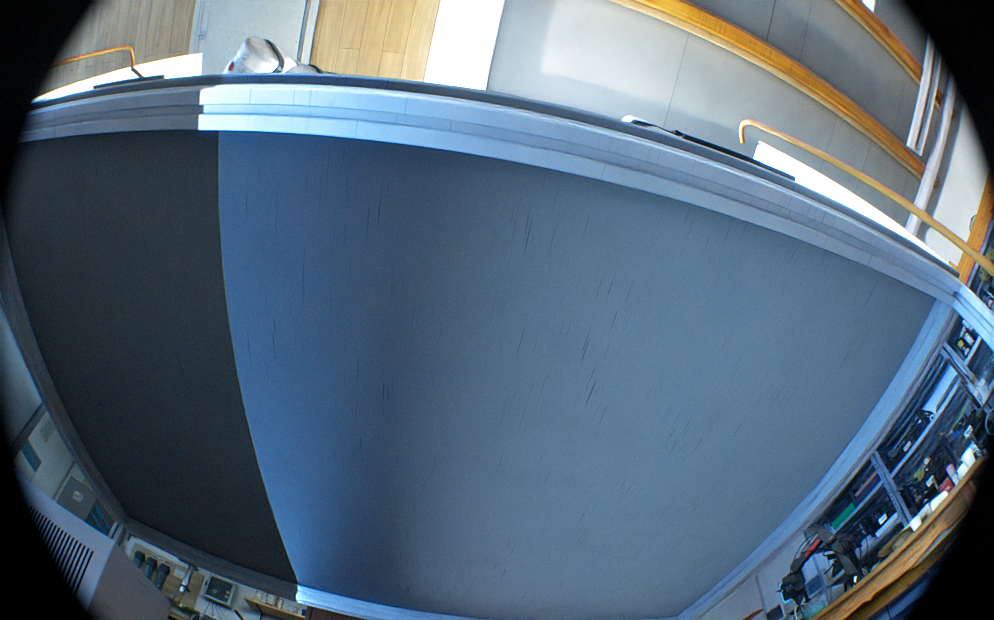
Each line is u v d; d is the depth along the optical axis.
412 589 0.989
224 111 0.390
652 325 0.562
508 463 0.702
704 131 2.042
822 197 0.459
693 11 1.574
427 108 0.390
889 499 2.224
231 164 0.456
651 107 1.940
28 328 0.589
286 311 0.562
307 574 0.996
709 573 0.966
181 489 0.833
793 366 0.598
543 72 1.785
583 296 0.543
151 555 2.738
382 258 0.521
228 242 0.510
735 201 0.427
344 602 1.048
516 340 0.577
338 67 1.879
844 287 0.523
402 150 0.455
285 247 0.514
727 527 0.835
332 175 0.469
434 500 0.762
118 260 0.520
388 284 0.539
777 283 0.525
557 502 0.759
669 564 0.914
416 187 0.477
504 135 0.413
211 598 2.628
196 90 0.366
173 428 0.711
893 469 2.276
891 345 0.577
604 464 0.703
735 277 0.523
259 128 0.394
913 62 1.730
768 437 0.680
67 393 0.702
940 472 1.815
